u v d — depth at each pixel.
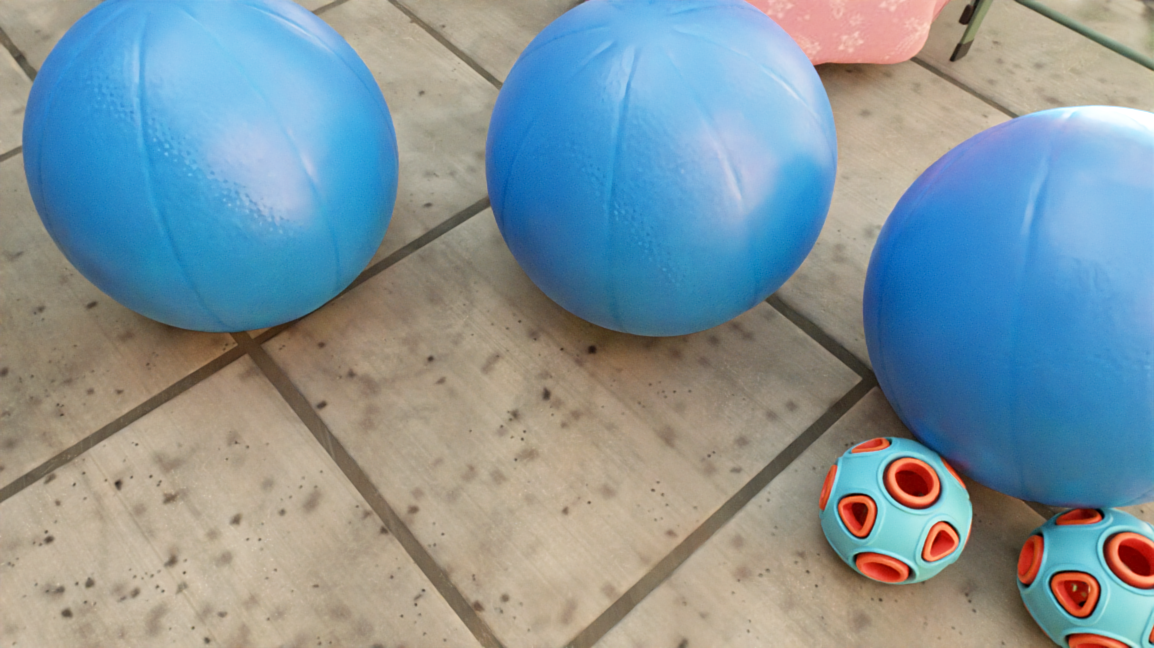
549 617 0.507
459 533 0.538
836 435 0.575
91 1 0.864
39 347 0.622
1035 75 0.787
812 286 0.648
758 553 0.529
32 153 0.488
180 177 0.464
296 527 0.541
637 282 0.490
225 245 0.484
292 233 0.499
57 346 0.623
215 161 0.467
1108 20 0.834
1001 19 0.836
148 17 0.477
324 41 0.522
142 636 0.503
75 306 0.643
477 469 0.563
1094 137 0.428
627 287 0.495
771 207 0.476
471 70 0.798
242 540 0.536
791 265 0.518
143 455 0.571
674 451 0.570
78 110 0.464
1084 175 0.414
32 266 0.666
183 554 0.531
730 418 0.584
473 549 0.532
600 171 0.464
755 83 0.465
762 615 0.507
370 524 0.542
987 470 0.466
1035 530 0.492
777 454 0.570
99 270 0.501
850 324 0.627
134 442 0.577
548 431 0.579
